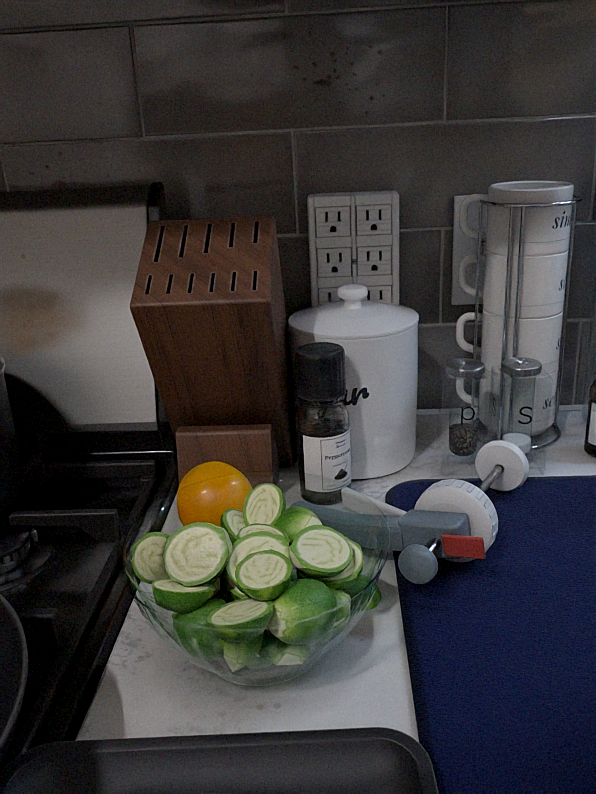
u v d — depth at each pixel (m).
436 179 0.743
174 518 0.644
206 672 0.463
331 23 0.695
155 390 0.702
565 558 0.551
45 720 0.435
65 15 0.702
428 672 0.447
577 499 0.632
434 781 0.356
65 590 0.577
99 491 0.731
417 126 0.725
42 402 0.708
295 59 0.707
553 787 0.368
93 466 0.711
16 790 0.369
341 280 0.750
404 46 0.699
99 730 0.423
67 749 0.386
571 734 0.398
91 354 0.702
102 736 0.418
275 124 0.730
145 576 0.442
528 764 0.381
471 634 0.477
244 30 0.700
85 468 0.712
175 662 0.473
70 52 0.714
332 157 0.739
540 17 0.685
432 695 0.430
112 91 0.725
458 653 0.461
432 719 0.413
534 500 0.634
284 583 0.416
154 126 0.736
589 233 0.756
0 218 0.698
